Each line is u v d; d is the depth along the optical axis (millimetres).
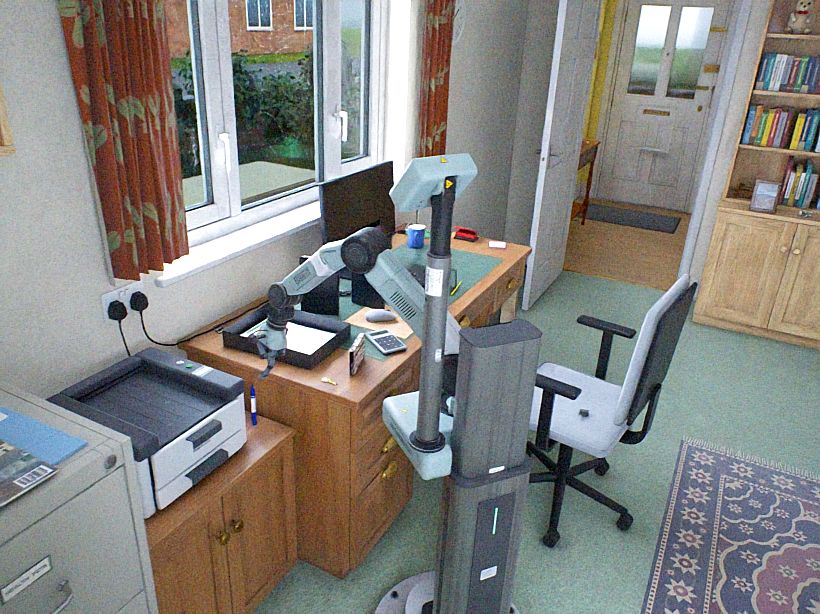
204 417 1684
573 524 2477
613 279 4844
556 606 2128
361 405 1855
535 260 4145
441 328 1394
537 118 4643
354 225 2594
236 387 1759
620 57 6454
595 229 5998
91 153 1623
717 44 6032
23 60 1507
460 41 3579
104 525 1194
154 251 1847
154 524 1574
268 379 1975
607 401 2421
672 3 6087
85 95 1562
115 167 1654
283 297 1763
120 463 1195
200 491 1687
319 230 2760
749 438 3044
